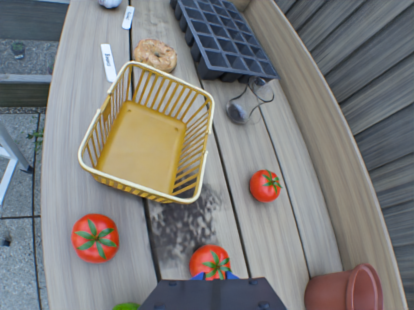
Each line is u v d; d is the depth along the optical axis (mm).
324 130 474
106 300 221
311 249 397
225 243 323
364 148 479
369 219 376
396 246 394
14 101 955
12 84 850
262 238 356
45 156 254
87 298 213
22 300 696
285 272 348
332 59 535
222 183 365
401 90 385
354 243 402
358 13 450
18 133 958
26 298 708
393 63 390
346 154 426
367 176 387
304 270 369
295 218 414
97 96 324
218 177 366
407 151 381
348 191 422
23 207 851
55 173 253
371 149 462
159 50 404
